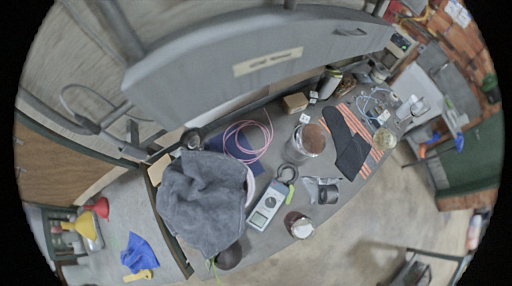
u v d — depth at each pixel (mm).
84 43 66
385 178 1152
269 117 477
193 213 233
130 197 410
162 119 185
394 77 1190
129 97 120
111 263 252
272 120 473
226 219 246
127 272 255
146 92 133
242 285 805
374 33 243
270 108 492
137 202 405
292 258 917
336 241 950
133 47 109
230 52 156
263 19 153
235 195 281
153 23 126
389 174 1166
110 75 138
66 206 228
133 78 113
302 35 181
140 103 138
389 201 1042
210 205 260
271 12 167
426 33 482
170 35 150
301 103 446
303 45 203
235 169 314
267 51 184
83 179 264
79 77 91
